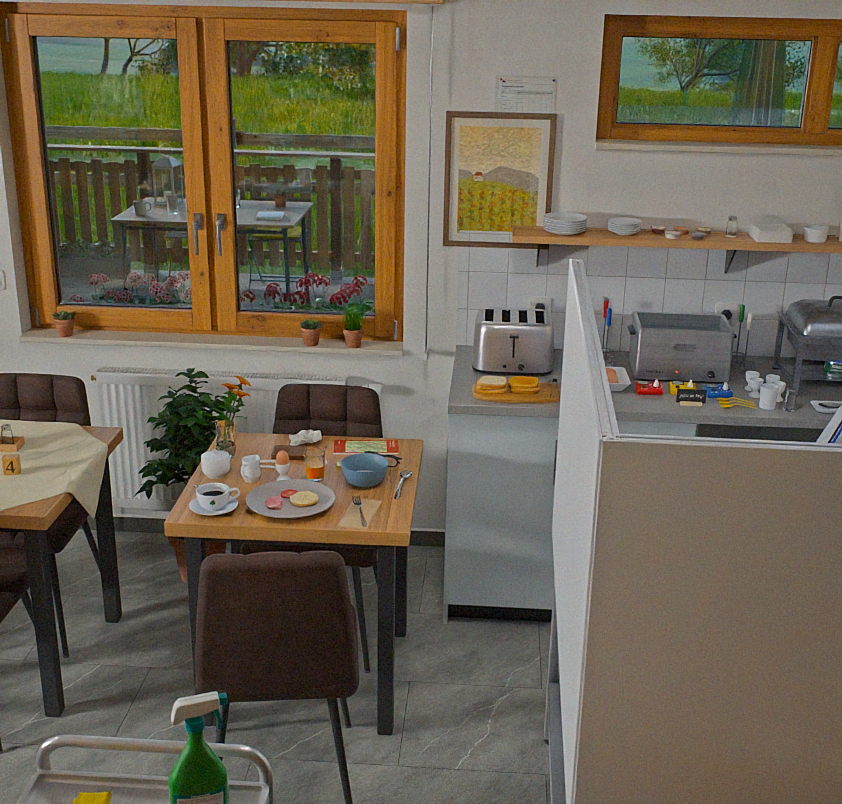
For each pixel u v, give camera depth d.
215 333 4.700
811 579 1.959
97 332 4.697
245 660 3.043
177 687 3.874
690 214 4.297
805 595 1.971
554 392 3.990
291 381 4.533
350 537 3.351
